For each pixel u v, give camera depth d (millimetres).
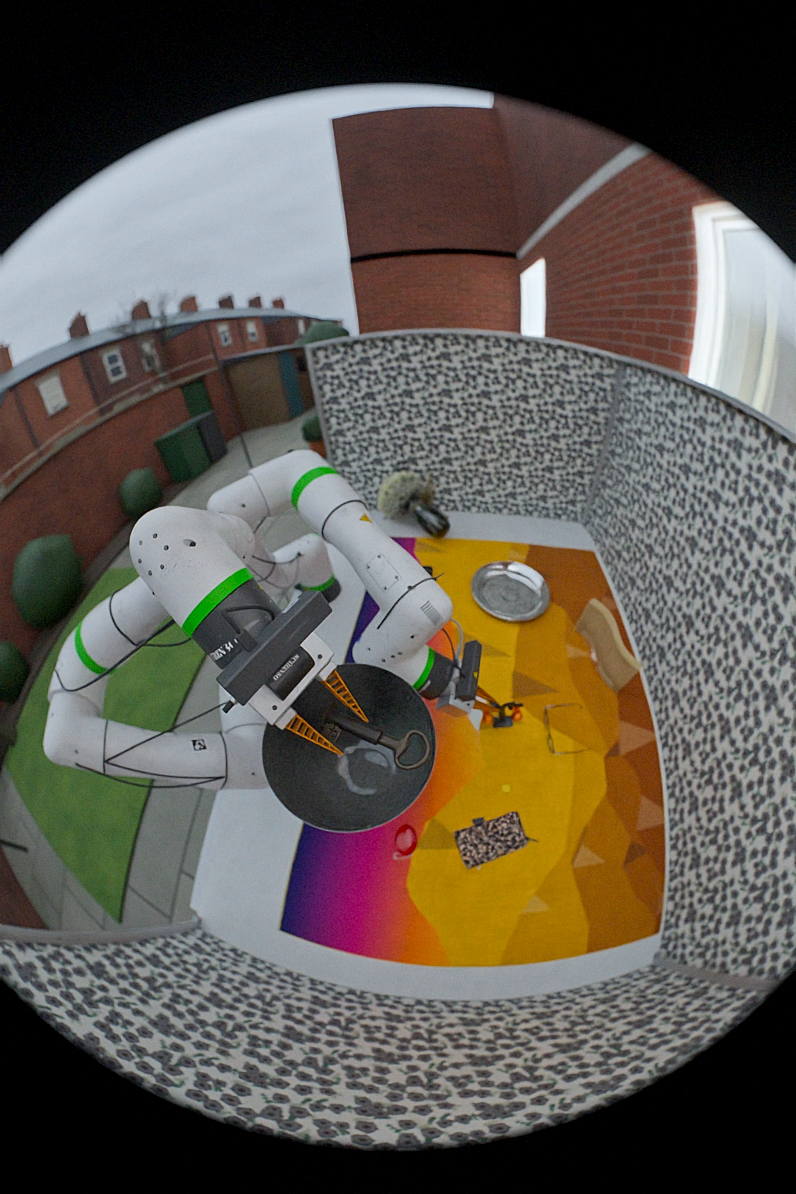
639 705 736
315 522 569
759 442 241
